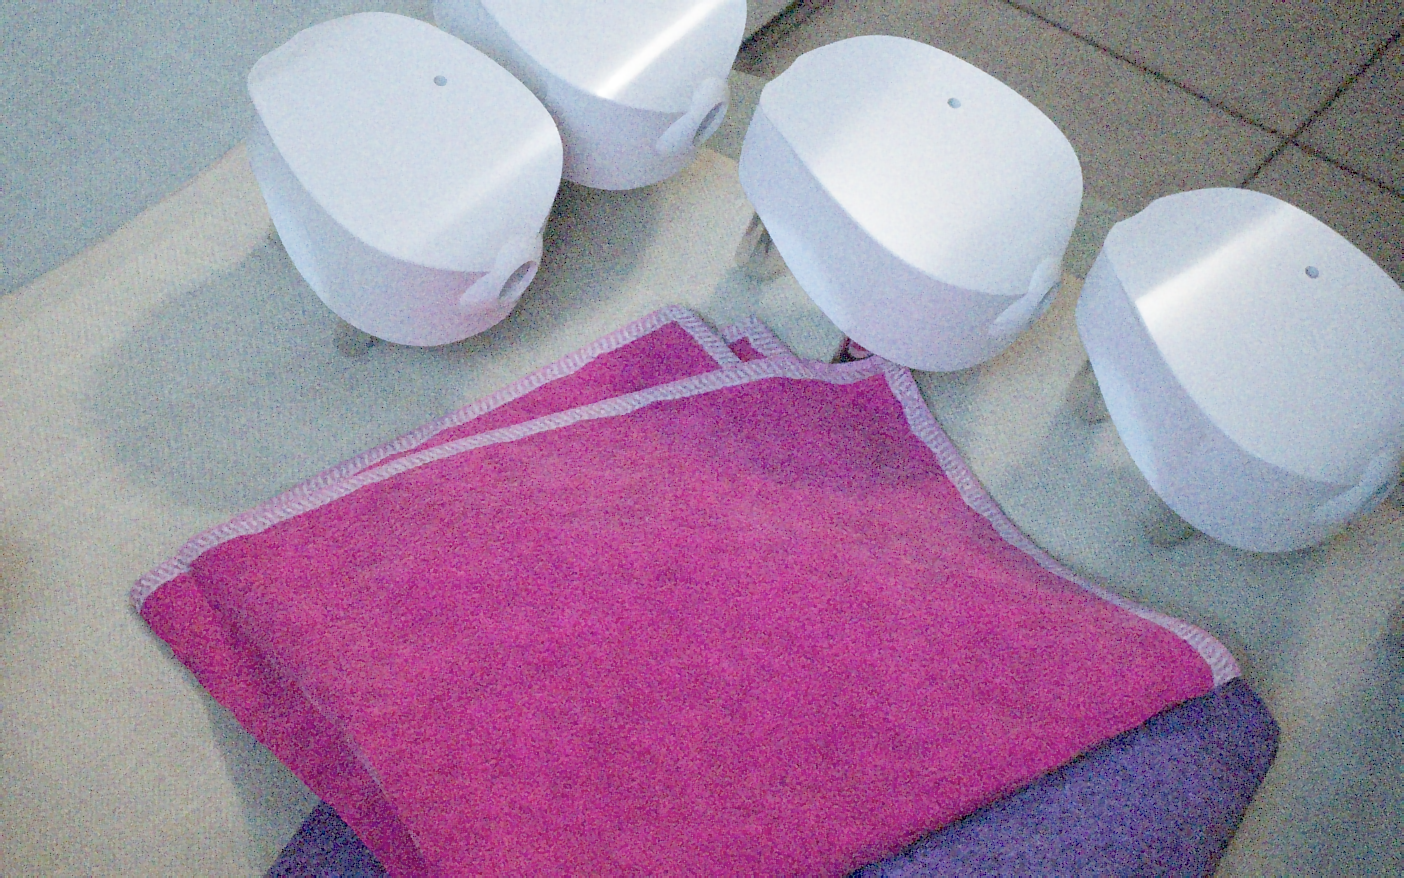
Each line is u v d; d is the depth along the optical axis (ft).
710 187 2.027
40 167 2.054
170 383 1.909
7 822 1.677
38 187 2.040
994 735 1.605
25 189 2.039
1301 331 1.704
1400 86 6.474
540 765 1.600
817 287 1.842
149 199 2.031
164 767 1.699
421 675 1.653
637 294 1.960
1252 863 1.652
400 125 1.826
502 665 1.651
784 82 1.838
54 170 2.052
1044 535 1.810
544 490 1.764
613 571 1.697
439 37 1.868
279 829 1.670
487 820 1.573
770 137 1.835
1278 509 1.691
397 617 1.696
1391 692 1.732
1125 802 1.589
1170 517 1.774
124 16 2.164
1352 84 6.483
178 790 1.688
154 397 1.901
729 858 1.554
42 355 1.924
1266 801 1.680
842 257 1.817
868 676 1.643
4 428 1.883
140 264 1.981
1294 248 1.734
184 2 2.174
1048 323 1.930
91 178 2.046
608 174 1.926
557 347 1.928
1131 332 1.742
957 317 1.783
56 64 2.128
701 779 1.595
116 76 2.118
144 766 1.699
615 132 1.890
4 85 2.113
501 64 1.943
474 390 1.902
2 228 2.013
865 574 1.704
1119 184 6.269
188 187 2.028
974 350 1.821
